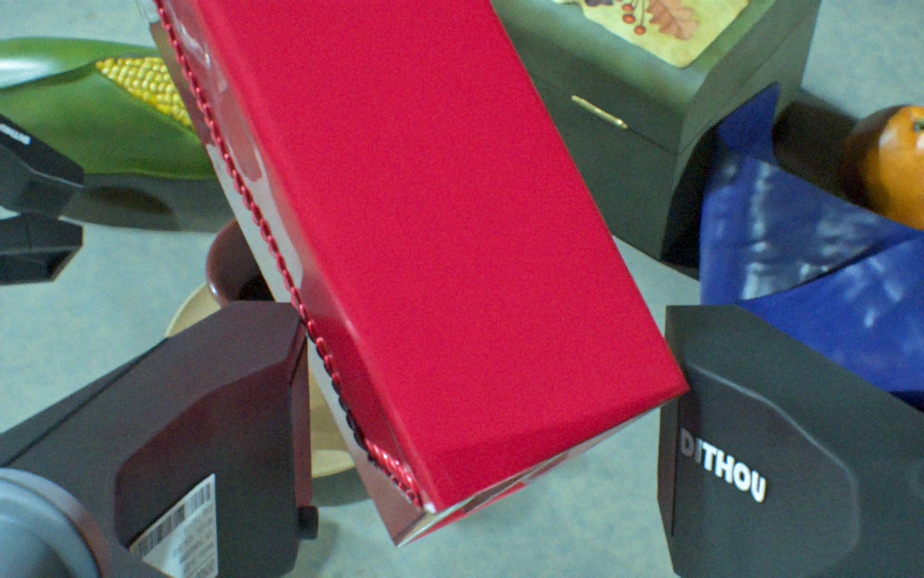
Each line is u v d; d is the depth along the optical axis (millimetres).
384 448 175
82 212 713
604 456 641
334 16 174
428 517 203
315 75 172
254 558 174
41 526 111
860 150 687
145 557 151
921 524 133
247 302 192
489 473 165
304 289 179
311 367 256
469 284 169
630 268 697
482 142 173
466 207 171
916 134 678
